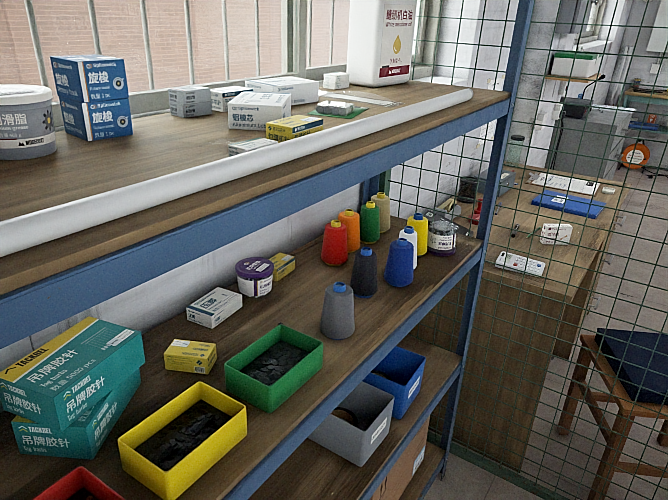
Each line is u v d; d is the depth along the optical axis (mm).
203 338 1011
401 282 1206
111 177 592
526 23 1224
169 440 748
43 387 697
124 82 741
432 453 1832
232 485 717
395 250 1184
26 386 698
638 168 5722
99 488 651
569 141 3300
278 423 817
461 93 1116
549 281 1654
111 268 446
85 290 431
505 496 1830
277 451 787
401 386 1348
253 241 1264
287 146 663
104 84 718
